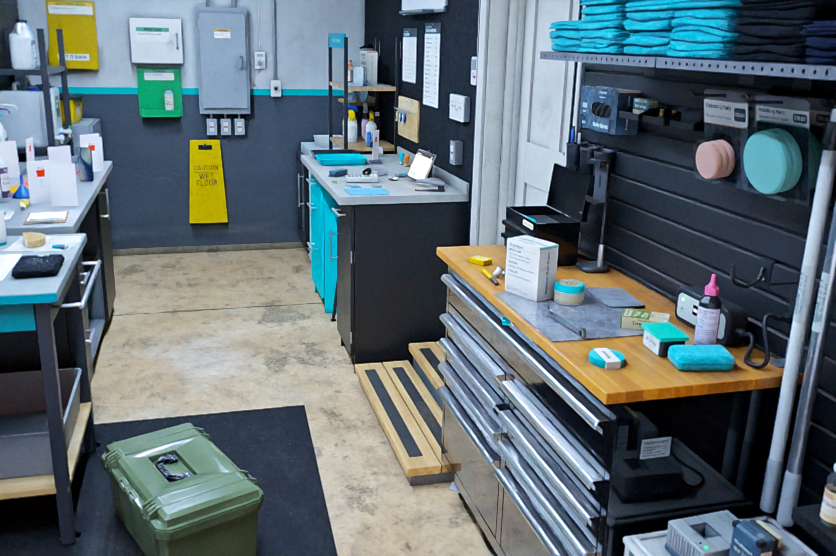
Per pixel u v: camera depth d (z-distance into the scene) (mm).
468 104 3822
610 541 1733
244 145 6054
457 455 2721
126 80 5713
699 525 1634
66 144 5256
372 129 5398
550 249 2127
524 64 3542
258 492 2498
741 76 1899
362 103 5730
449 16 4066
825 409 1697
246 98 5856
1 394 2997
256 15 5821
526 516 2065
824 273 1560
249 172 6119
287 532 2715
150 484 2488
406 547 2658
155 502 2399
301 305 5025
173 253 6135
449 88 4125
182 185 6016
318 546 2645
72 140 5204
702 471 1746
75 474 3035
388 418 3365
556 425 1932
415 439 3194
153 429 3396
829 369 1680
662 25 1719
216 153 5959
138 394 3729
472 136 3821
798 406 1648
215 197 6040
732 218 1961
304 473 3085
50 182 3356
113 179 5875
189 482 2505
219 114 5944
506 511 2292
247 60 5810
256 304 5022
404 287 3970
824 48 1266
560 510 1918
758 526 1500
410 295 3990
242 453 3220
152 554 2495
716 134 1857
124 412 3549
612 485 1691
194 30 5739
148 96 5773
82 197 3584
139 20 5526
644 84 2312
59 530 2693
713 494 1773
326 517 2806
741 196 1924
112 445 2717
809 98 1626
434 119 4410
